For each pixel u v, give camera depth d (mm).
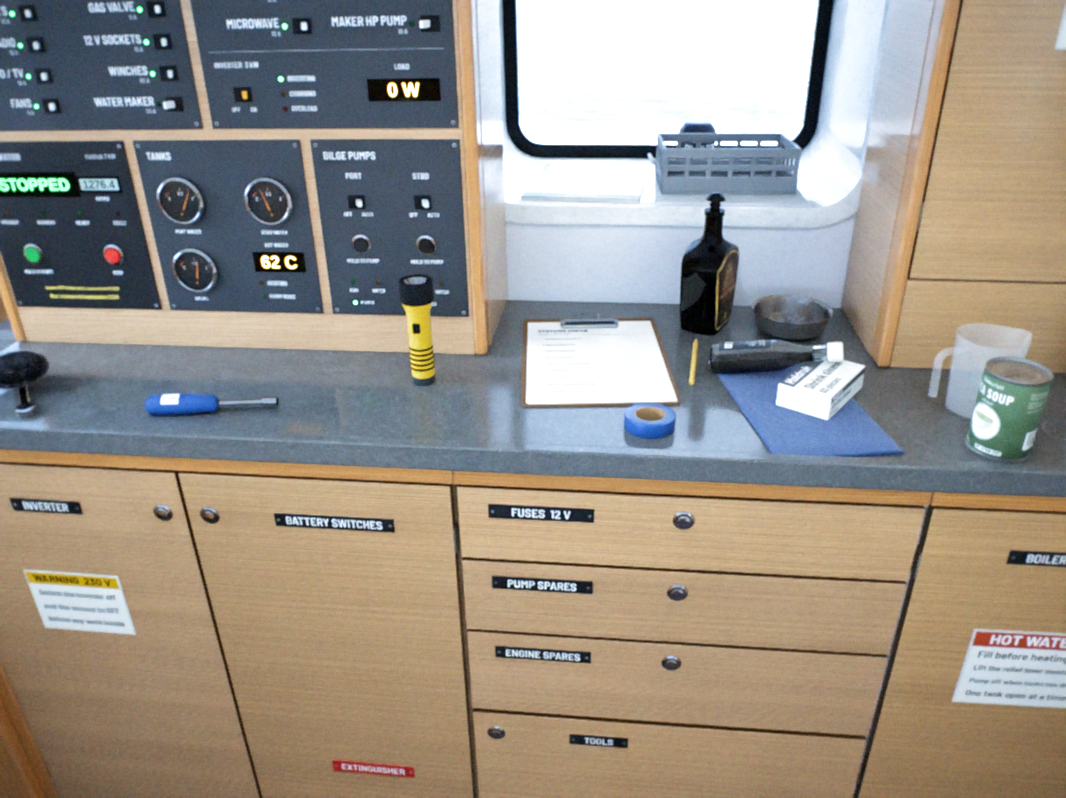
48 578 1253
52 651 1331
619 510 1079
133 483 1149
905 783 1255
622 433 1102
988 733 1189
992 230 1152
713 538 1083
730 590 1120
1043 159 1101
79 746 1439
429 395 1209
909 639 1125
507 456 1045
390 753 1352
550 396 1190
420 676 1261
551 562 1139
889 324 1228
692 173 1625
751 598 1122
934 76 1067
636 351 1322
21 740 1451
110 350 1376
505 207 1460
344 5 1108
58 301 1368
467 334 1317
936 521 1034
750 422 1121
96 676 1347
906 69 1167
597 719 1267
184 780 1449
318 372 1285
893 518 1039
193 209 1265
